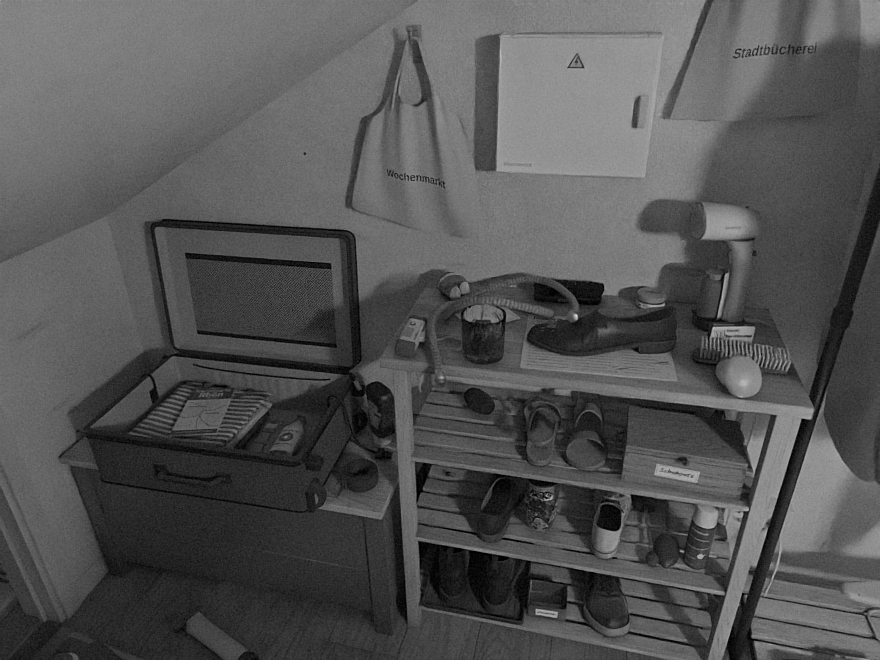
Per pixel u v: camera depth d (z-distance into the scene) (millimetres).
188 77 839
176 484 1503
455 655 1648
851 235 1273
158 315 1882
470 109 1391
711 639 1493
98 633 1721
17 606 1797
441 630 1713
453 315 1423
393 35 1359
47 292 1595
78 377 1721
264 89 1272
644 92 1216
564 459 1433
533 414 1479
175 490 1514
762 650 1465
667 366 1215
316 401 1754
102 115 776
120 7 508
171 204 1692
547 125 1287
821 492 1617
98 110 746
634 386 1159
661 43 1183
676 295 1472
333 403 1572
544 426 1518
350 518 1537
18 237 1266
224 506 1630
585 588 1702
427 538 1561
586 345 1246
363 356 1769
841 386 1248
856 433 1165
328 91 1449
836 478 1589
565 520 1607
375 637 1698
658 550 1498
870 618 1526
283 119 1506
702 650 1558
